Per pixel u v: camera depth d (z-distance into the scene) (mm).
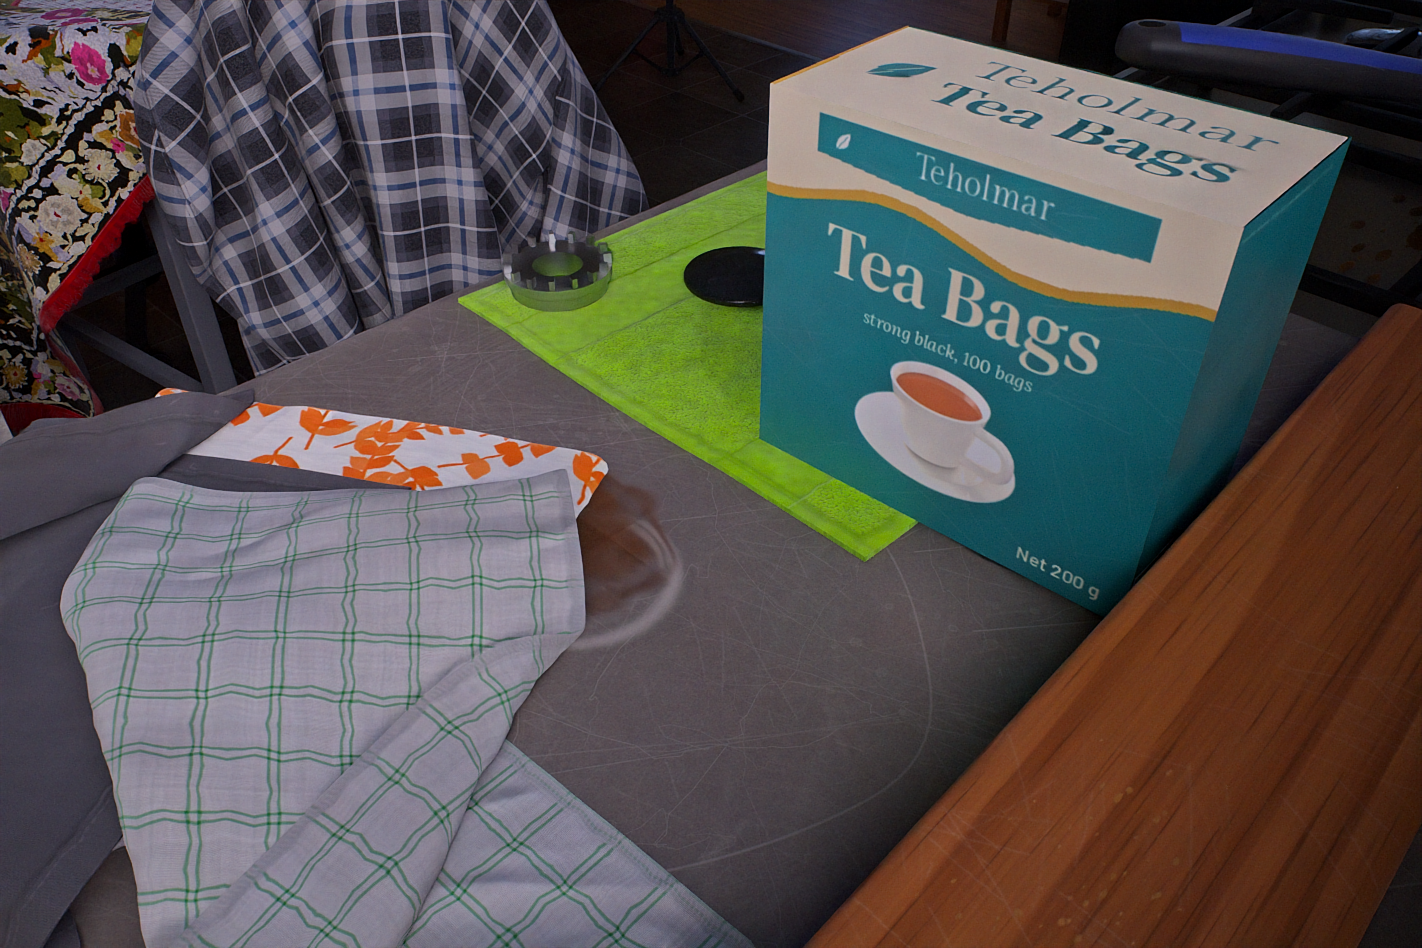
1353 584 321
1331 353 497
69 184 1438
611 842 308
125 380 2164
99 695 312
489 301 529
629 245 572
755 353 494
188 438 433
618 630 370
